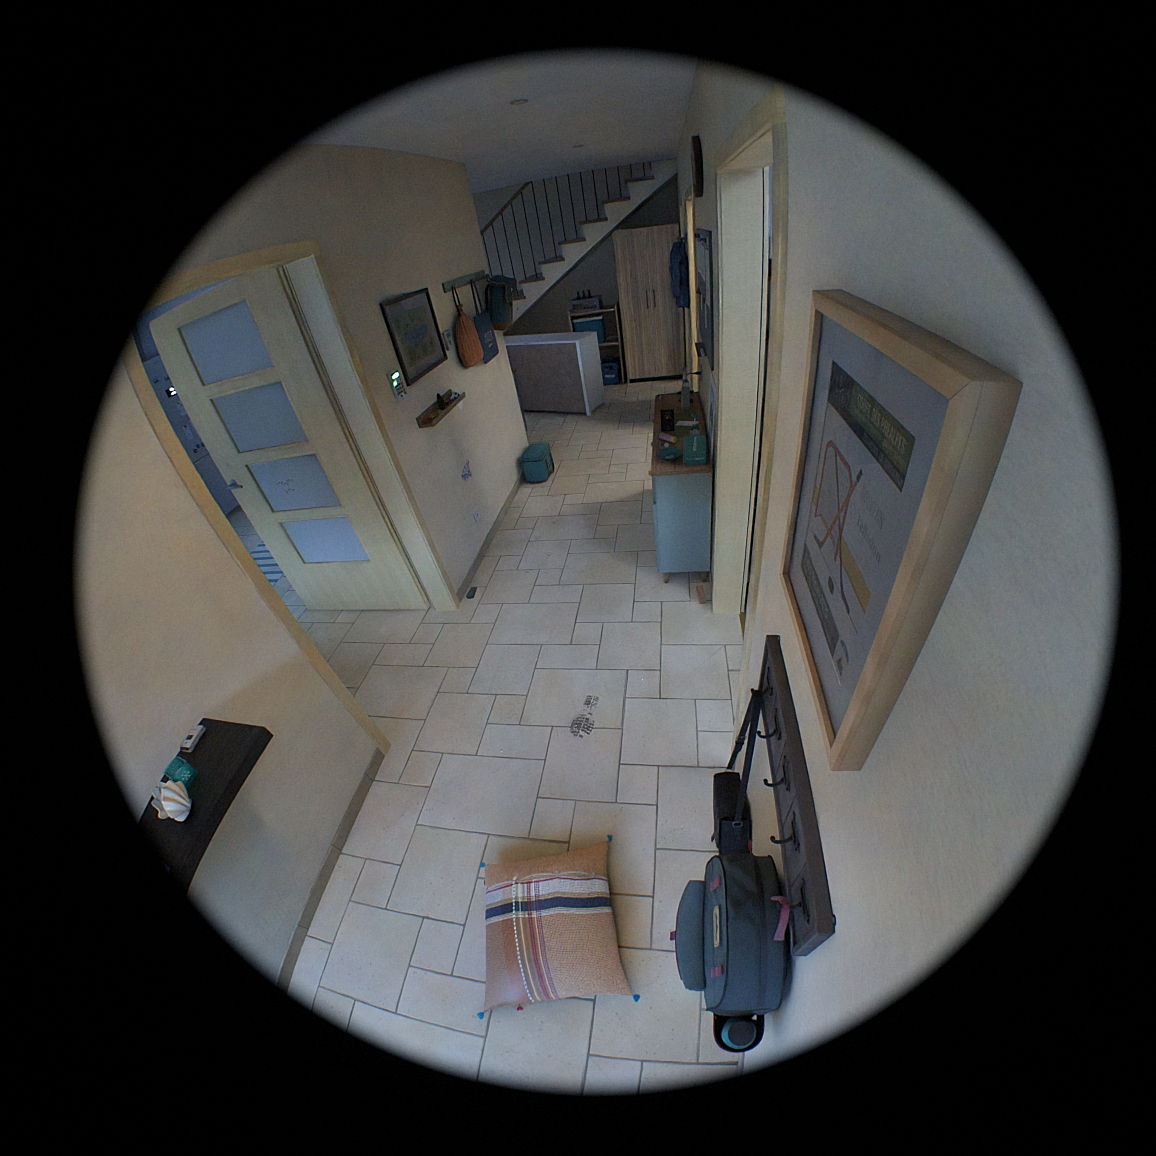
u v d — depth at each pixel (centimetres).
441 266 277.8
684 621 258.8
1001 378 22.2
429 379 266.8
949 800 29.9
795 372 71.0
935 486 26.9
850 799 50.6
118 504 101.2
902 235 32.5
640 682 230.0
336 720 185.0
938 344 27.9
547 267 534.6
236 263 131.5
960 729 29.3
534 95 172.1
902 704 38.5
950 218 25.0
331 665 268.8
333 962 143.7
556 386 537.4
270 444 230.9
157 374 375.9
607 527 346.2
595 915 142.3
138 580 107.6
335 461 231.6
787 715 77.6
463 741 216.6
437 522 274.6
